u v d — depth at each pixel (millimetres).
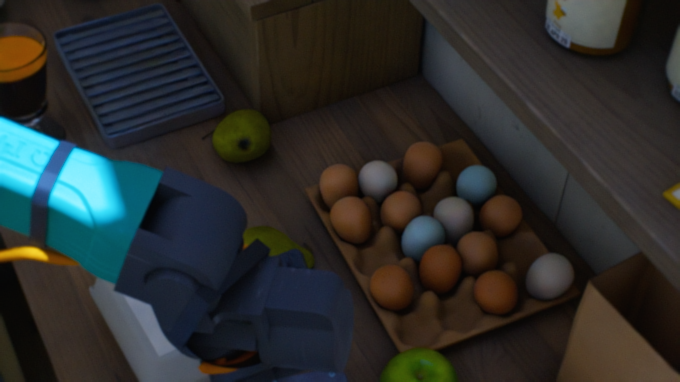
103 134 1210
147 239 626
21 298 2171
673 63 745
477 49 796
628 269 904
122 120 1248
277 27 1152
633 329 838
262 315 665
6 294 2177
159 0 1419
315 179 1193
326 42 1204
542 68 781
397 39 1258
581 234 1110
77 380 1000
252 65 1194
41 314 1053
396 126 1257
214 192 667
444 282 1046
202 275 631
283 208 1161
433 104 1286
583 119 743
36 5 1405
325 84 1251
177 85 1269
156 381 943
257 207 1161
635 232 684
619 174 706
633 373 859
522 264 1109
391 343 1039
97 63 1320
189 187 662
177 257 626
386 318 1034
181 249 631
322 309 663
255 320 667
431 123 1262
